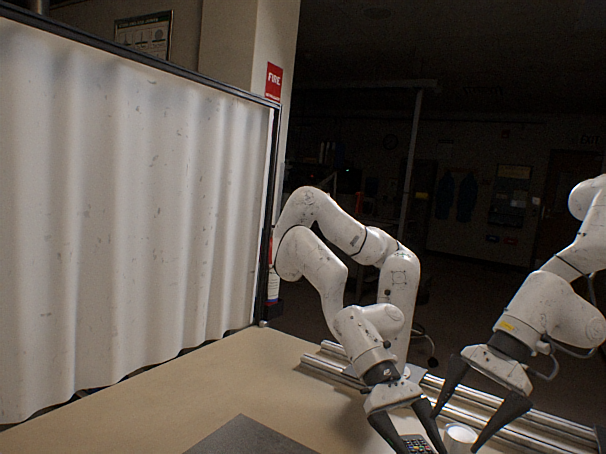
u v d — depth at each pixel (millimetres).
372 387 685
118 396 853
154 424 775
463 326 3727
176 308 1038
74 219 778
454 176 7336
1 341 696
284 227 1003
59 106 718
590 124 6221
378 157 8054
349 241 985
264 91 1619
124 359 929
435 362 2768
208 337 1188
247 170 1211
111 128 803
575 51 3757
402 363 990
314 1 3355
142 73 853
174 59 1867
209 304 1168
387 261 973
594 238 676
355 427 836
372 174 8144
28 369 736
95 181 801
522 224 6809
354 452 757
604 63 3966
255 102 1152
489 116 6964
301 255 878
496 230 7036
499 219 6989
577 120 6306
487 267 6936
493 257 7091
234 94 1068
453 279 5719
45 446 679
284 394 936
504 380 615
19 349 712
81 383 860
